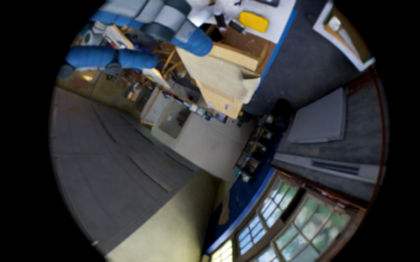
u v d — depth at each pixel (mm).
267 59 1155
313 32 459
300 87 1233
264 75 1488
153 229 1224
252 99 2466
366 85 309
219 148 3806
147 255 678
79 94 2562
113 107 5698
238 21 292
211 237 2016
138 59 60
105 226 557
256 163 2378
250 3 202
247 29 335
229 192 3429
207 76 939
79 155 1058
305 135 1114
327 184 560
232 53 526
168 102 4143
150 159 3589
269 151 2299
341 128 574
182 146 3889
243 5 222
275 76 1368
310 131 1040
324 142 832
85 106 2585
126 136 3813
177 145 3905
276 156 1758
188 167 4930
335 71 614
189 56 724
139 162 2774
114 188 1354
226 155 3763
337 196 377
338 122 616
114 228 656
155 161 3707
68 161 665
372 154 216
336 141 658
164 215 1728
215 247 1620
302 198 870
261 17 245
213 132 3885
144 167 2733
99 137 2209
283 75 1251
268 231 961
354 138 440
